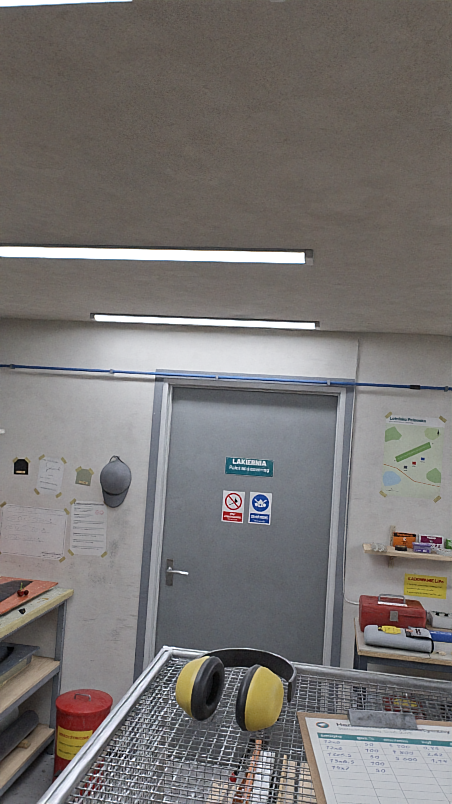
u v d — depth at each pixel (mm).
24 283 2687
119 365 3530
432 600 3200
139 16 892
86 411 3543
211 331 3460
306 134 1206
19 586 3301
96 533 3492
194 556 3479
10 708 2892
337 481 3308
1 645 3316
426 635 2765
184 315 3187
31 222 1853
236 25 898
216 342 3452
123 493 3456
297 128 1185
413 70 978
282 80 1029
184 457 3521
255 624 3406
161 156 1346
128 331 3533
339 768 731
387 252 1916
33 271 2460
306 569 3382
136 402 3502
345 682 1025
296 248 1936
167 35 931
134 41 951
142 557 3438
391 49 929
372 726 842
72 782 660
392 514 3255
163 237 1914
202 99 1104
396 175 1363
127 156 1357
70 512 3523
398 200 1502
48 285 2695
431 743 808
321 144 1243
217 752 3397
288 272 2224
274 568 3409
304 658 3356
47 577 3521
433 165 1303
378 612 2958
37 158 1398
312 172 1376
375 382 3308
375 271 2137
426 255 1920
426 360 3275
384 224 1673
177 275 2372
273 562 3411
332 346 3353
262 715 789
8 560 3562
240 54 966
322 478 3398
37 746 3203
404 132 1174
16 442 3597
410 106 1082
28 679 3150
